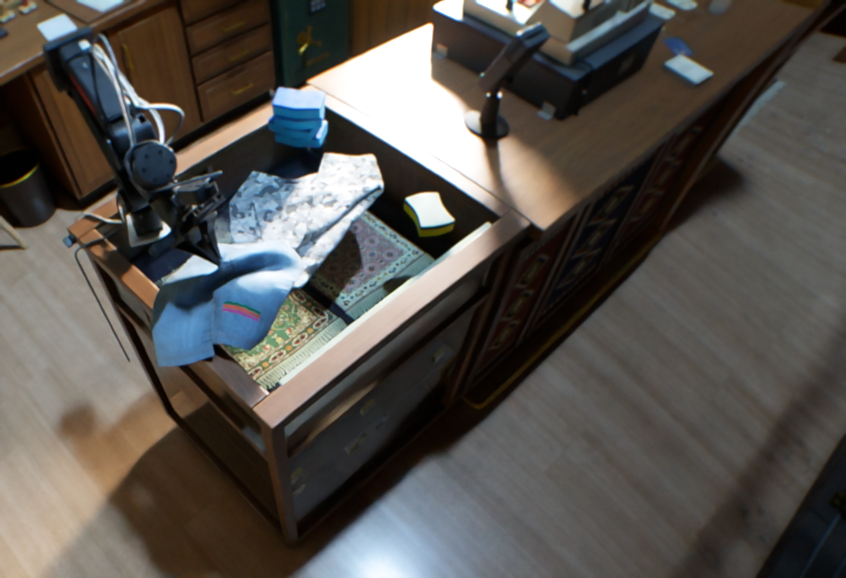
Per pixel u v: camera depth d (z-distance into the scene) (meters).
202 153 1.167
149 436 1.939
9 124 2.228
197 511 1.838
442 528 1.775
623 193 1.436
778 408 1.853
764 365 1.920
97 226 1.109
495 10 1.108
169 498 1.858
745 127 2.420
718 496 1.751
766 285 2.057
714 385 1.899
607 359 1.955
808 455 1.780
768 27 1.294
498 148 1.137
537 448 1.849
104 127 0.831
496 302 1.334
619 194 1.413
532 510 1.778
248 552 1.783
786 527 1.688
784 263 2.097
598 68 1.092
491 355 1.679
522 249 1.149
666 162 1.540
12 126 2.245
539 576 1.704
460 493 1.811
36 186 2.163
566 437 1.857
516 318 1.574
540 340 1.994
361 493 1.829
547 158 1.124
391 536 1.776
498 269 1.188
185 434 1.820
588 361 1.955
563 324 1.854
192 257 1.029
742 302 2.029
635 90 1.220
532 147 1.138
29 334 2.126
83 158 2.100
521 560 1.725
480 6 1.125
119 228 1.075
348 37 2.489
